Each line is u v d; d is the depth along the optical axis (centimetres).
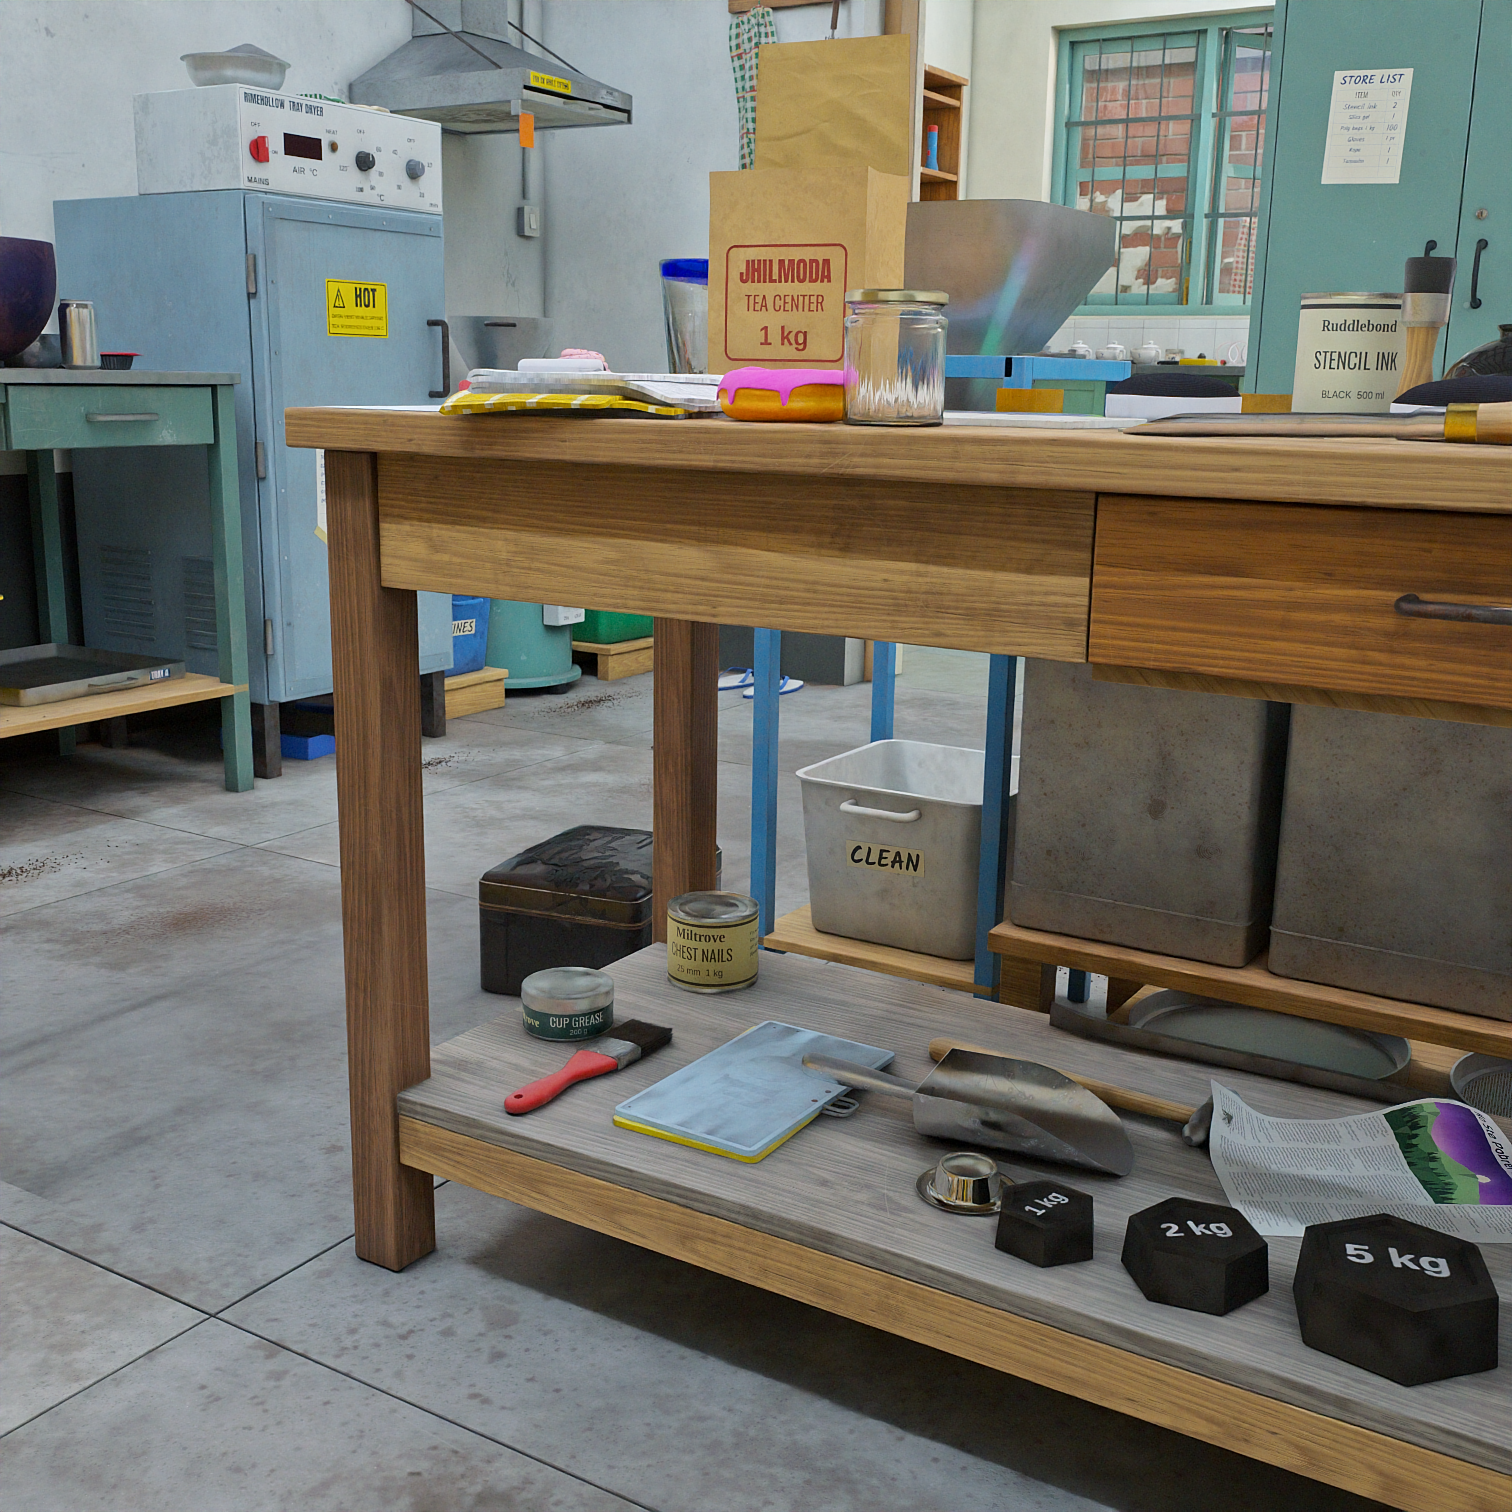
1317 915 172.5
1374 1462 110.6
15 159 343.1
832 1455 132.3
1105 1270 125.9
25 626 359.2
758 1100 151.4
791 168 145.2
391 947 150.9
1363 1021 168.3
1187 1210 127.1
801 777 212.9
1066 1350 121.5
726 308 150.4
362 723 146.7
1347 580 101.0
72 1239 162.6
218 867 283.9
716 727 192.8
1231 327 665.7
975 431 111.5
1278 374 343.9
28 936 248.0
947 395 201.7
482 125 436.3
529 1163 146.8
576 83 404.3
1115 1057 165.6
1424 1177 141.5
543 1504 125.9
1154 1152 145.3
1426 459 95.0
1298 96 332.2
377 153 344.8
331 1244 162.6
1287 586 102.9
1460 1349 112.7
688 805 190.7
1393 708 102.3
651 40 455.6
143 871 280.8
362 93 413.2
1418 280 123.8
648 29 455.5
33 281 293.2
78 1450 131.1
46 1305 151.2
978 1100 150.9
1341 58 326.8
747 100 437.3
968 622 115.1
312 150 330.1
